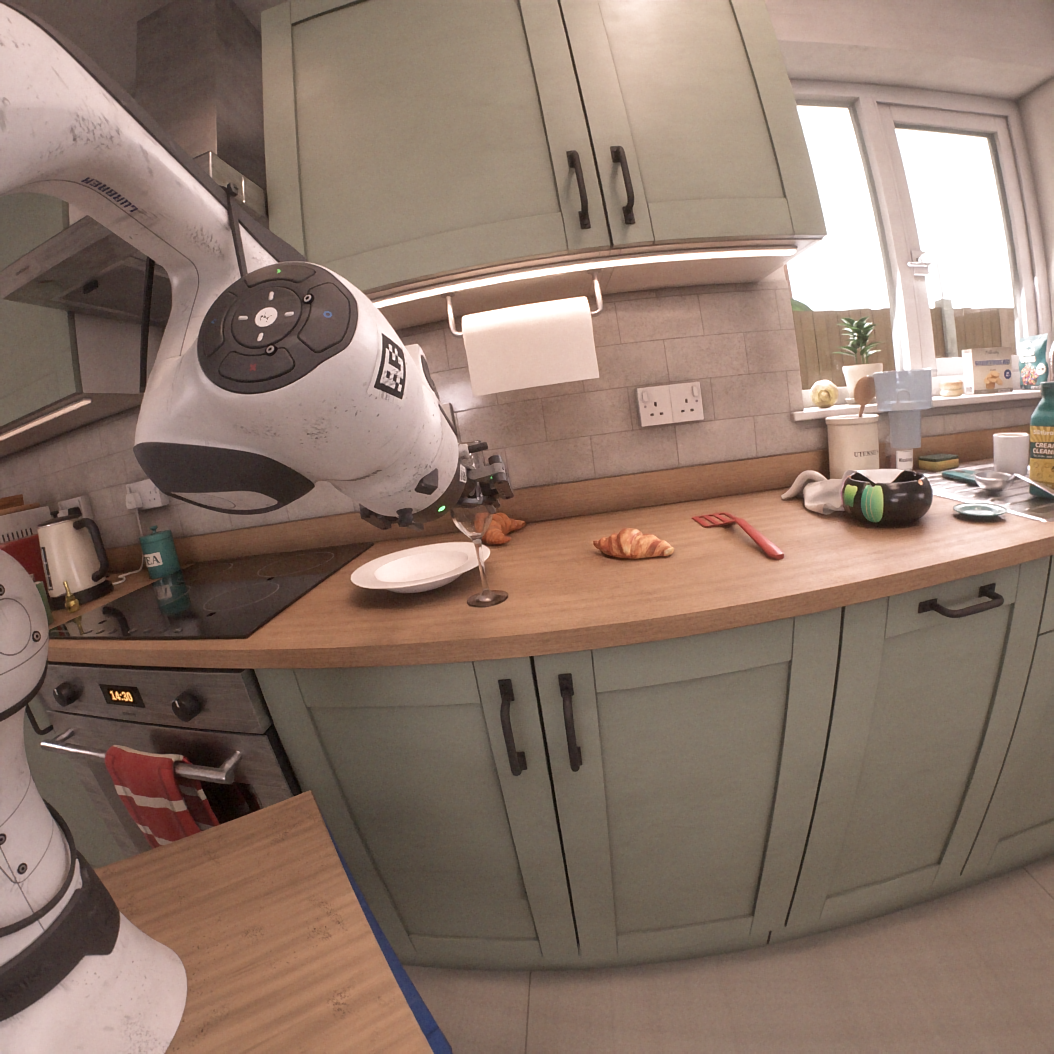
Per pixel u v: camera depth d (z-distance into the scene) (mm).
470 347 793
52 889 170
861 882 594
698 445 1032
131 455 1154
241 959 255
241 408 167
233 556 1167
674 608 507
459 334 831
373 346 186
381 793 608
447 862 629
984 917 566
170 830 534
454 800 598
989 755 521
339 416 188
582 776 565
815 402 1034
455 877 636
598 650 527
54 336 776
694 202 649
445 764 586
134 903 292
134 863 339
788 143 608
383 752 590
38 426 964
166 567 1057
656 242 675
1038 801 541
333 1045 197
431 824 613
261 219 699
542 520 1081
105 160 128
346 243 710
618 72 615
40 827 181
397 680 556
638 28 592
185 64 707
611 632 500
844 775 541
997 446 760
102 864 771
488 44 618
